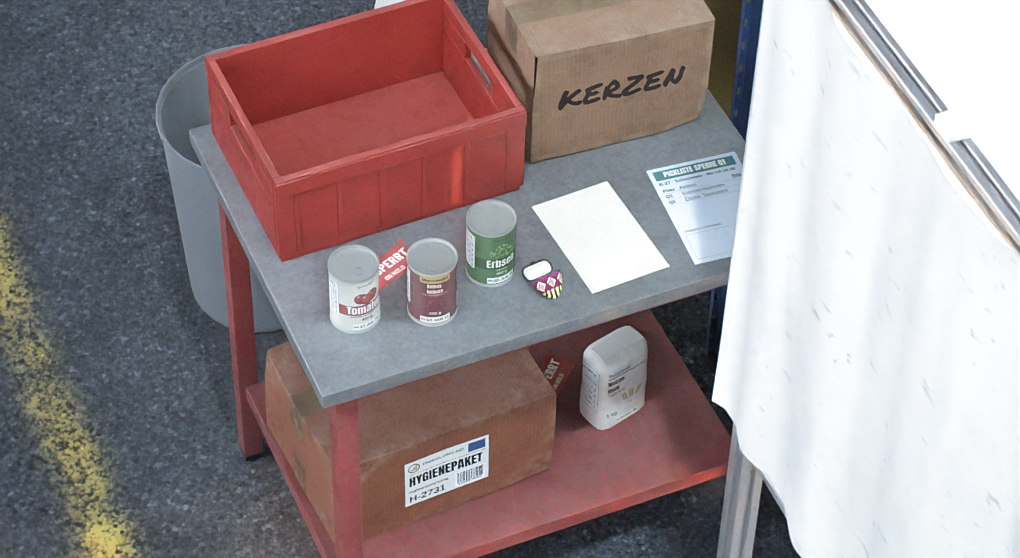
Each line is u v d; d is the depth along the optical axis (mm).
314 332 3850
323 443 4175
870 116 3064
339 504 4007
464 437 4226
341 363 3809
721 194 4061
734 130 4164
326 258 3955
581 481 4383
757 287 3541
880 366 3236
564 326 3878
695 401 4509
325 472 4191
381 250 3968
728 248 3981
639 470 4401
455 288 3840
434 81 4215
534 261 3928
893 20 3447
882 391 3251
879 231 3140
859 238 3188
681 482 4398
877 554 3384
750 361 3639
